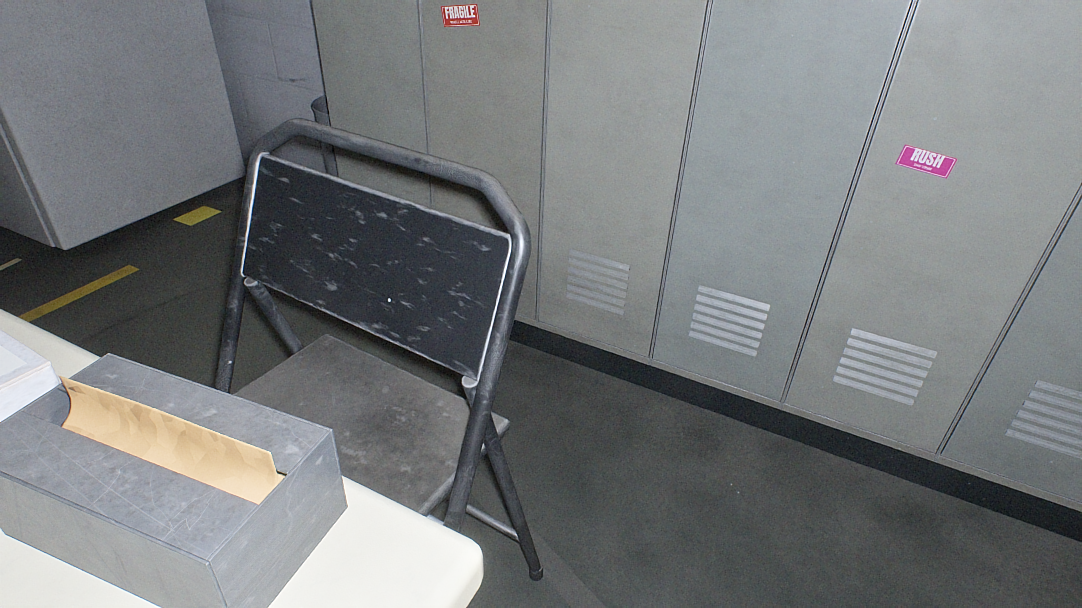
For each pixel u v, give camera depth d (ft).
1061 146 3.228
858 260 3.954
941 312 3.877
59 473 1.144
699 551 4.123
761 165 3.948
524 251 2.254
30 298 6.155
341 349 3.310
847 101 3.565
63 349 1.778
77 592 1.207
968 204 3.536
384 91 5.017
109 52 6.445
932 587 3.977
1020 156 3.324
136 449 1.270
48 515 1.153
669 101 4.020
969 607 3.879
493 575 3.936
